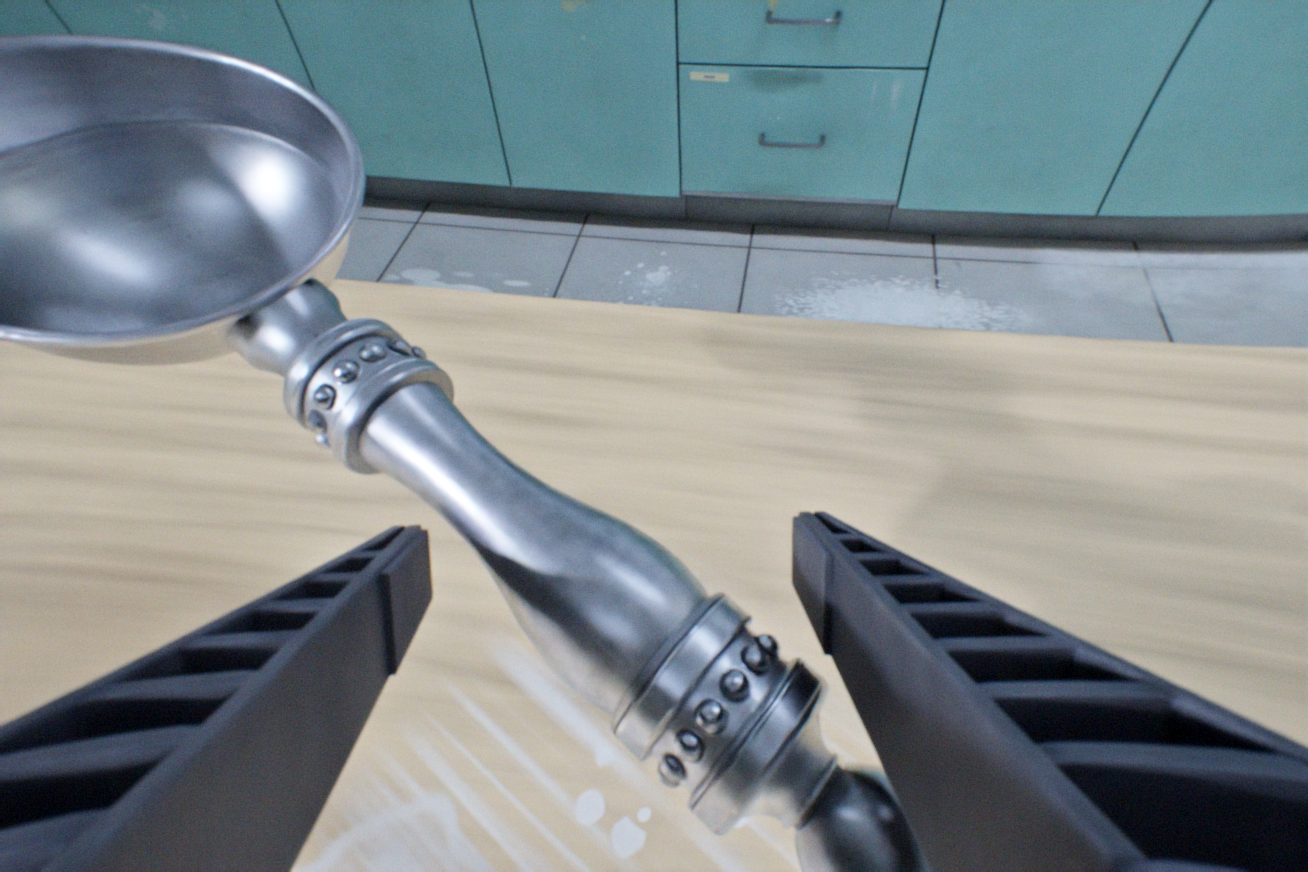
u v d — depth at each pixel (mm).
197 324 112
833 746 154
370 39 1574
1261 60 1370
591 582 95
